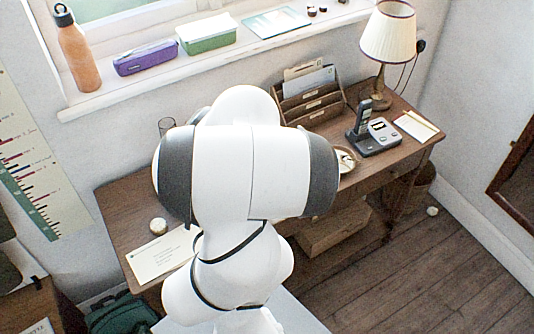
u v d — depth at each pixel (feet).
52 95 3.242
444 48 5.764
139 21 3.891
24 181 3.644
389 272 6.314
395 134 4.490
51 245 4.410
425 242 6.664
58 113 3.347
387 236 6.435
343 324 5.775
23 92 3.077
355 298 6.047
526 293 6.003
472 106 5.750
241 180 1.354
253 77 4.361
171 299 2.144
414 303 5.965
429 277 6.241
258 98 1.659
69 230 4.404
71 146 3.692
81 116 3.538
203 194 1.363
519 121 5.126
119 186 4.148
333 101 4.738
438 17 5.381
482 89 5.464
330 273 6.319
